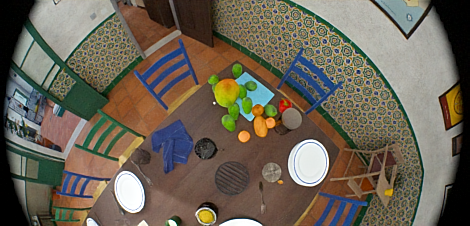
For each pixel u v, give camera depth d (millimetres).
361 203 424
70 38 497
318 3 669
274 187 616
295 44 1187
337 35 760
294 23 999
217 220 544
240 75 850
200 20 1551
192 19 1598
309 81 897
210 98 781
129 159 621
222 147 683
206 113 746
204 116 739
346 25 629
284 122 591
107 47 1123
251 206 578
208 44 1919
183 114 738
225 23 1651
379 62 569
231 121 660
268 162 663
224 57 1882
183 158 647
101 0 557
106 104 1537
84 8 423
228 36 1847
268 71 1820
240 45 1831
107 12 763
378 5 262
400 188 567
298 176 582
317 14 761
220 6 1421
